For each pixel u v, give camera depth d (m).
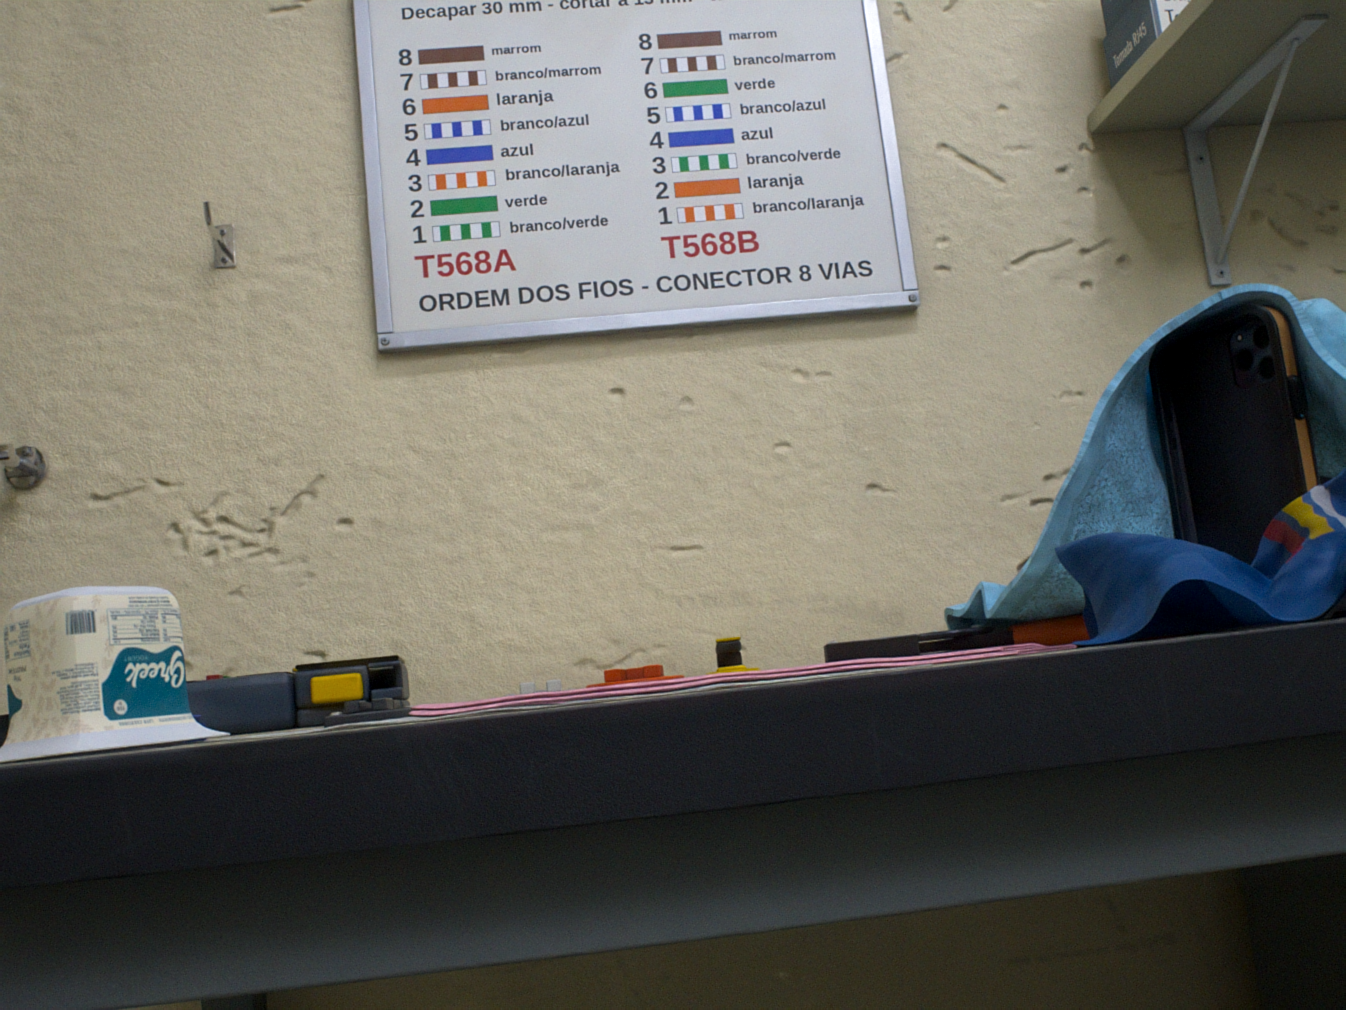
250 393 1.100
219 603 1.072
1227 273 1.180
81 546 1.070
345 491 1.094
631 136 1.148
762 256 1.141
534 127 1.142
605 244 1.132
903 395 1.145
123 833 0.329
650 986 1.054
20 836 0.327
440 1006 1.039
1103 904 1.093
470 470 1.105
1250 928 1.036
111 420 1.087
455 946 0.365
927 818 0.381
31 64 1.127
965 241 1.171
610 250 1.131
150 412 1.091
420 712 0.499
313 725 0.884
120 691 0.399
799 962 1.066
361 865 0.366
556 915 0.369
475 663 1.081
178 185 1.121
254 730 0.879
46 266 1.102
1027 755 0.351
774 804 0.378
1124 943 1.090
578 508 1.107
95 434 1.084
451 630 1.084
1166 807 0.387
